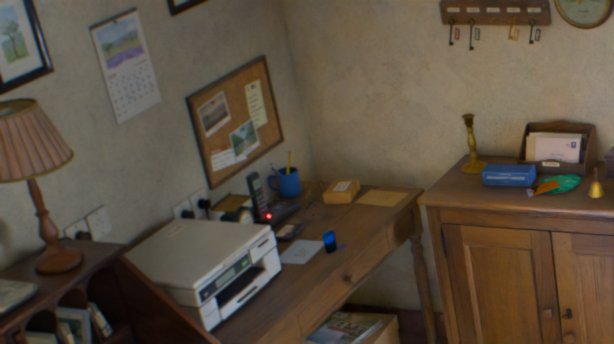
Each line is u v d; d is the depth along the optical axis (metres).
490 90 4.108
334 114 4.386
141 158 3.600
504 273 3.977
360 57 4.226
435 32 4.072
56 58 3.246
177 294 3.304
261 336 3.320
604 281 3.853
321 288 3.585
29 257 3.181
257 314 3.440
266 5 4.137
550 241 3.838
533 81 4.033
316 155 4.507
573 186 3.867
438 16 4.038
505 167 3.959
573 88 3.994
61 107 3.278
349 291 3.797
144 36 3.568
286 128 4.315
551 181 3.890
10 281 3.004
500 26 3.975
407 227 4.136
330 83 4.325
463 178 4.038
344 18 4.170
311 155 4.487
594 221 3.743
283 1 4.222
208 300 3.335
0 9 3.047
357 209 4.060
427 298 4.330
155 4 3.602
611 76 3.924
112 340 3.237
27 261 3.158
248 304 3.502
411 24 4.089
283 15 4.238
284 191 4.195
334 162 4.494
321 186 4.279
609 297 3.877
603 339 3.968
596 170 3.768
